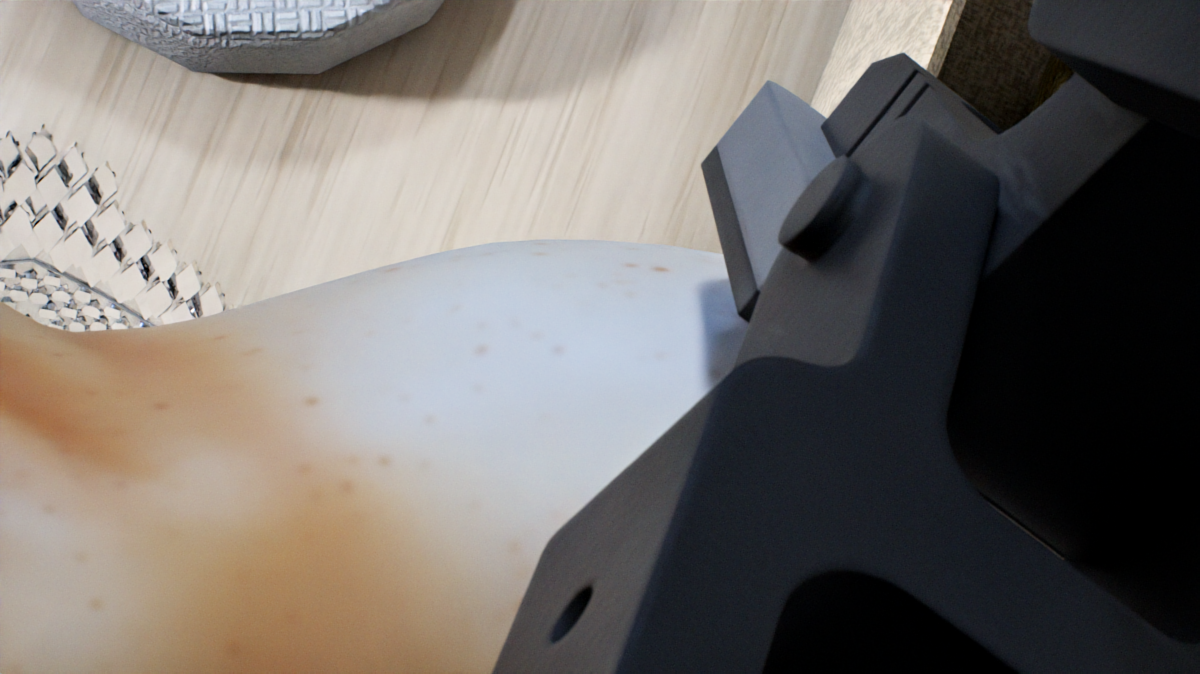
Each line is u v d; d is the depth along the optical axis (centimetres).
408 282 16.1
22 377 15.0
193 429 14.7
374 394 15.0
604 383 15.0
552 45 43.8
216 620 13.7
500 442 14.7
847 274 10.4
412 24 42.5
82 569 13.6
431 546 14.3
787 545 8.6
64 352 15.6
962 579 9.1
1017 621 9.1
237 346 15.7
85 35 42.3
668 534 8.3
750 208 13.2
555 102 43.6
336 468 14.5
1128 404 10.6
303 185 42.6
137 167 42.1
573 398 14.9
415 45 43.3
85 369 15.4
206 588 13.8
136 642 13.4
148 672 13.4
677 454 8.8
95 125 42.1
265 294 42.2
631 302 15.6
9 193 37.5
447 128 43.2
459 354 15.3
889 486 9.2
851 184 10.8
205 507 14.1
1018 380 10.7
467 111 43.3
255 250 42.3
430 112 43.2
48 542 13.6
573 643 8.5
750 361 9.1
